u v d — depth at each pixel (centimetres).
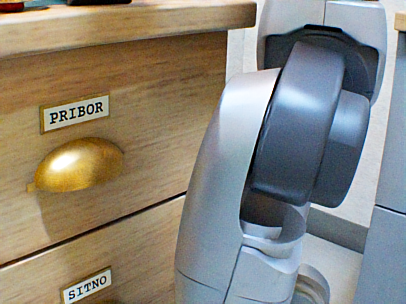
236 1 51.8
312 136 34.6
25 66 38.1
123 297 53.5
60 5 42.0
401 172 86.1
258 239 38.8
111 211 49.2
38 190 42.0
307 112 34.8
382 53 41.3
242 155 35.8
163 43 48.8
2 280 41.0
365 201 146.0
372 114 138.6
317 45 41.8
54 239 44.6
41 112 40.2
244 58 163.2
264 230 38.8
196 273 40.3
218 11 49.7
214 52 54.7
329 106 34.9
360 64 41.4
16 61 37.3
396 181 87.1
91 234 48.0
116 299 52.8
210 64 54.7
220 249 38.6
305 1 40.8
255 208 41.0
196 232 39.0
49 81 40.2
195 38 51.9
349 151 34.5
